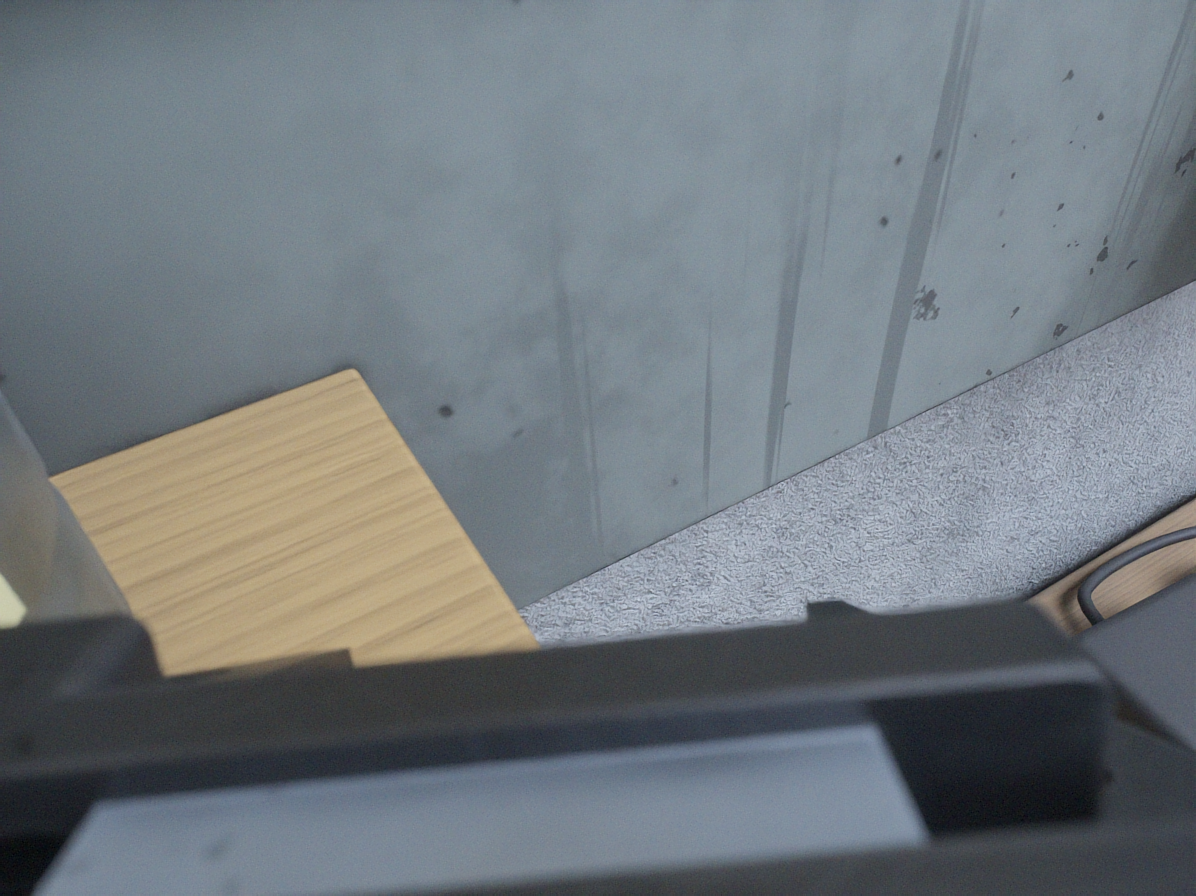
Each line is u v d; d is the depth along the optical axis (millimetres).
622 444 250
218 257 166
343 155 167
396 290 188
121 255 157
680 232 218
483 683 51
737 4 191
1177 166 314
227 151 157
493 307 203
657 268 221
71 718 52
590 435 241
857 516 416
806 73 210
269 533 158
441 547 154
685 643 53
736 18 193
